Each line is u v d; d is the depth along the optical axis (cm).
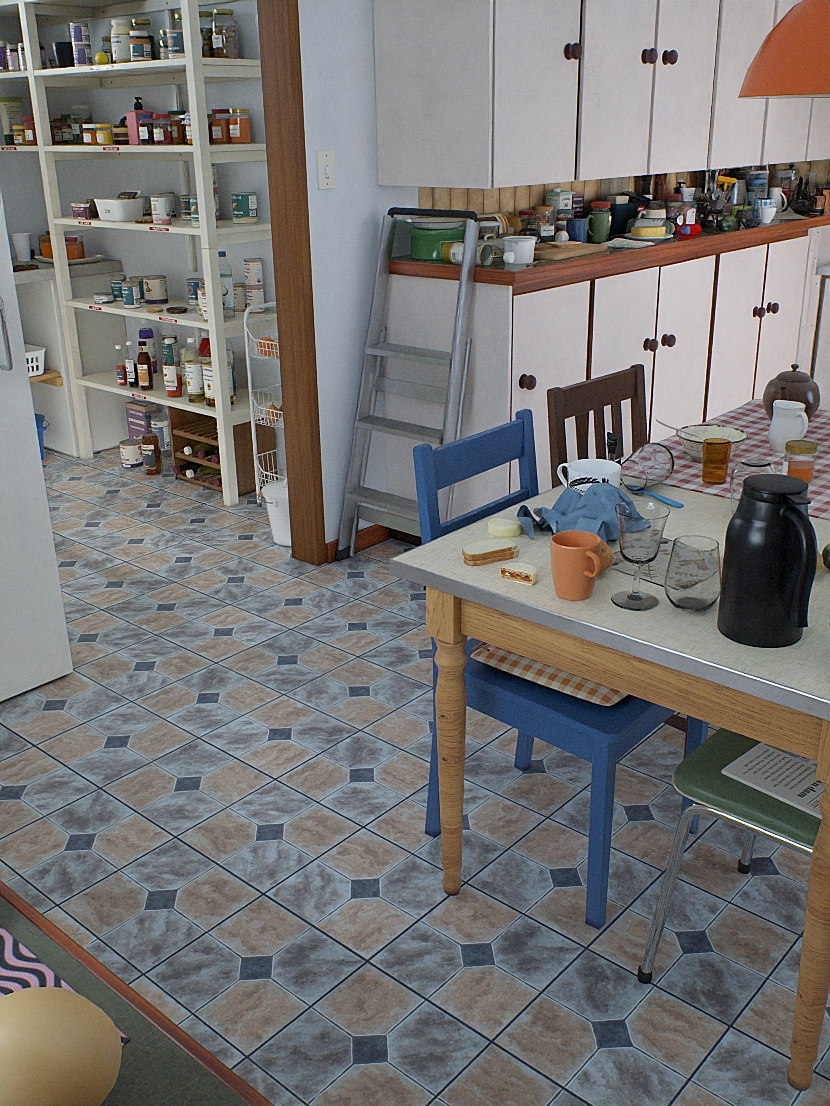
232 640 335.0
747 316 479.7
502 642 192.6
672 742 276.0
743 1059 182.7
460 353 352.7
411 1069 181.9
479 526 210.7
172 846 239.4
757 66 187.5
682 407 453.2
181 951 208.9
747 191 536.2
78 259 499.4
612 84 376.1
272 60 333.2
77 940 212.2
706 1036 187.4
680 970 202.1
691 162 429.1
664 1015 192.0
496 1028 189.9
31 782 263.8
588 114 369.6
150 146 419.4
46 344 511.0
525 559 194.4
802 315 525.7
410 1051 185.5
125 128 452.1
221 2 418.7
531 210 424.4
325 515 387.2
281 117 337.6
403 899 221.8
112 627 345.1
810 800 173.8
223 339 429.0
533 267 348.1
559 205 432.4
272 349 418.5
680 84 409.4
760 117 463.9
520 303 350.9
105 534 424.4
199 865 233.1
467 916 216.8
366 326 380.5
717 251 448.1
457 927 213.8
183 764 270.2
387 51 349.5
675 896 221.3
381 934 212.3
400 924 214.9
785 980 199.3
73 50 439.7
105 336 520.2
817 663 155.6
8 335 271.1
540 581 185.0
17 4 454.2
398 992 198.1
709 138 437.9
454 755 209.1
